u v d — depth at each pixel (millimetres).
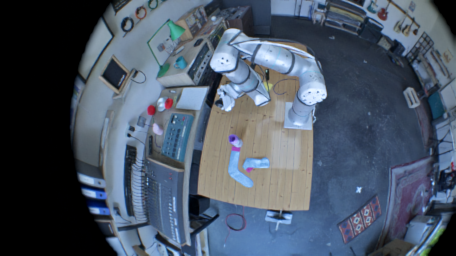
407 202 1061
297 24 2557
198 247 807
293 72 502
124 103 514
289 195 727
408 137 1519
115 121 425
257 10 1753
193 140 810
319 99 535
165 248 415
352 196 1286
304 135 860
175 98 933
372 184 1315
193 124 846
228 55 370
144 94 755
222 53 361
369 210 1172
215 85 1463
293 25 2528
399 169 1331
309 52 2131
